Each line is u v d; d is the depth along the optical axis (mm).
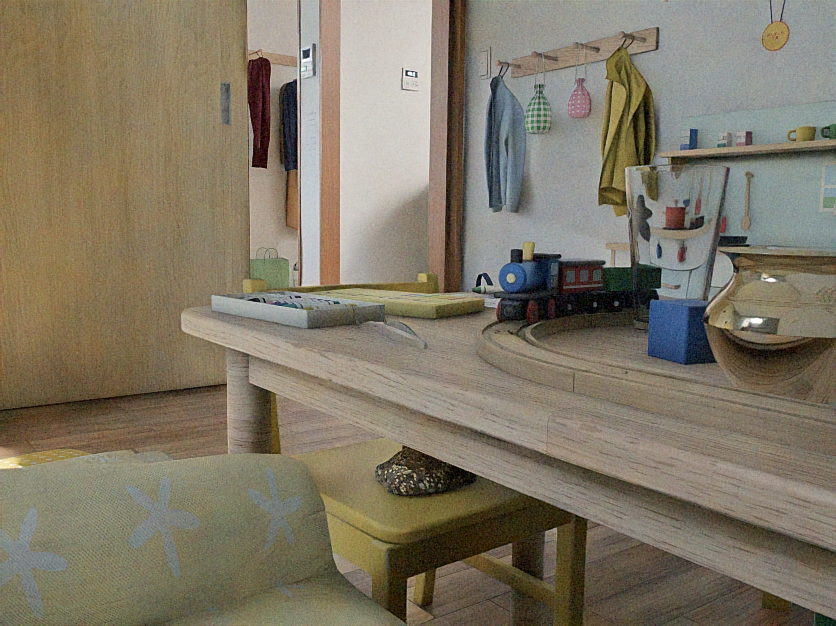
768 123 2248
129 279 2555
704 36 2431
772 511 305
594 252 2835
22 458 1735
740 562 379
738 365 439
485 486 912
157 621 351
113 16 2440
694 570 1365
